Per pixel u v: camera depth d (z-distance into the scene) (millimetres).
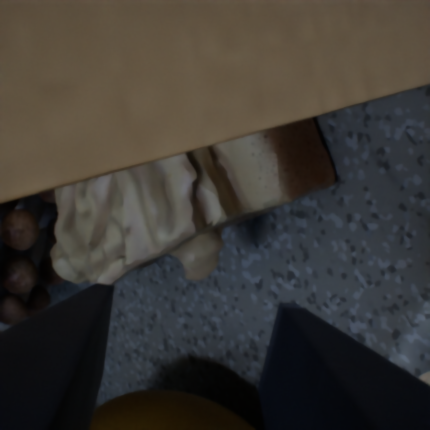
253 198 231
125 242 236
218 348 311
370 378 55
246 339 297
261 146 227
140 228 234
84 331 57
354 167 239
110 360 374
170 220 229
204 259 240
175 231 227
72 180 82
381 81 117
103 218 263
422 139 220
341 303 257
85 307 62
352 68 112
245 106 99
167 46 90
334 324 261
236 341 301
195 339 320
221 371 313
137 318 348
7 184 78
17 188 78
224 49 96
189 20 92
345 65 111
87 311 61
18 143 78
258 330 290
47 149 80
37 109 79
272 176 226
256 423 305
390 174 230
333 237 253
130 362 362
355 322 254
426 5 125
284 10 103
